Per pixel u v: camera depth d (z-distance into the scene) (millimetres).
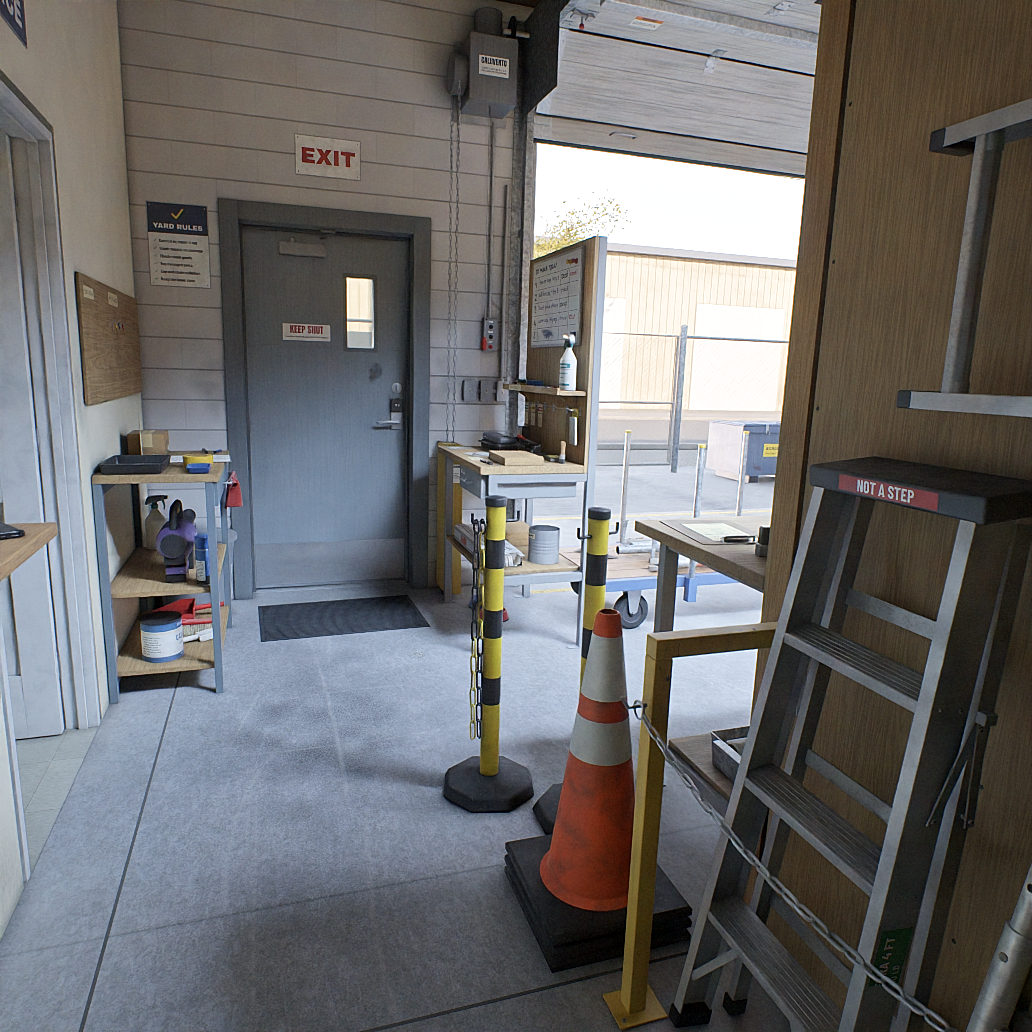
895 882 1081
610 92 4083
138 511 3483
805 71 4225
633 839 1491
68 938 1697
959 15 1174
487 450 3929
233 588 4150
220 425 3962
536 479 3361
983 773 1179
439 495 4356
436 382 4280
